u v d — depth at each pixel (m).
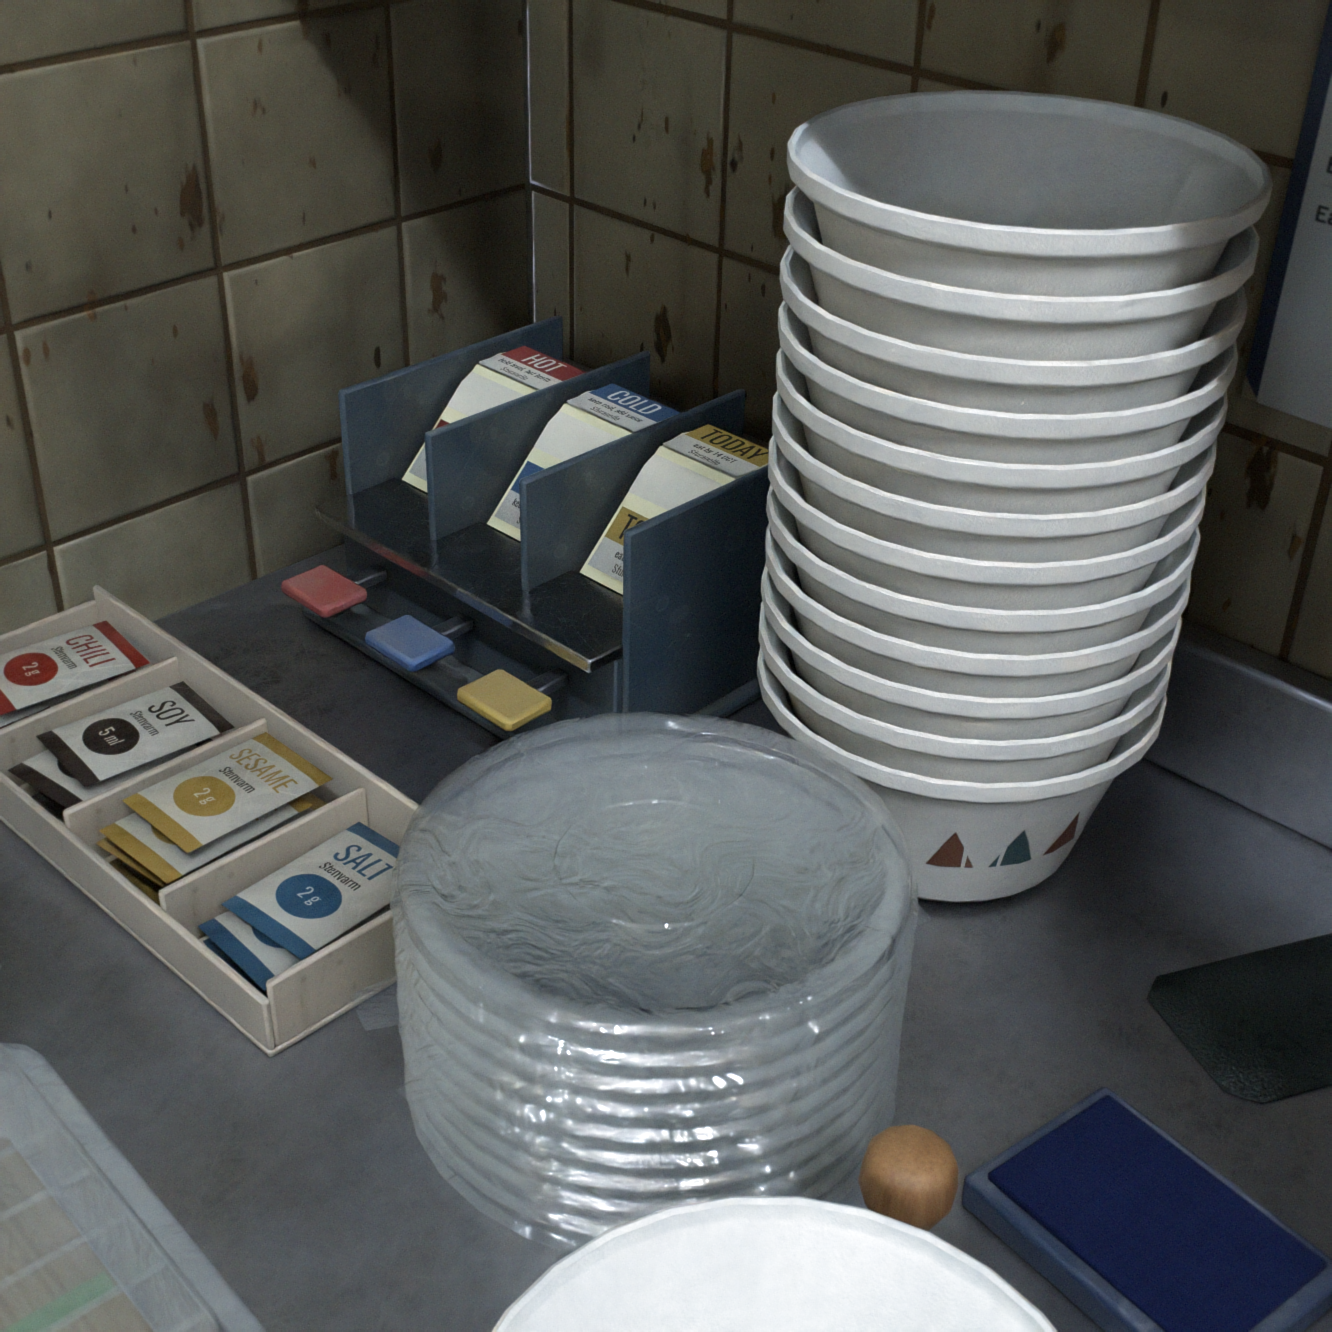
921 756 0.598
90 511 0.785
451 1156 0.530
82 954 0.617
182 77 0.736
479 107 0.855
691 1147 0.542
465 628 0.745
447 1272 0.509
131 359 0.770
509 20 0.847
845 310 0.546
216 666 0.708
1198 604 0.708
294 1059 0.578
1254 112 0.616
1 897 0.642
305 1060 0.577
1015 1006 0.606
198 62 0.740
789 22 0.743
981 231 0.494
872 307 0.533
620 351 0.893
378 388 0.778
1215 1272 0.497
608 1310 0.429
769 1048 0.481
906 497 0.546
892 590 0.574
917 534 0.558
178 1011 0.595
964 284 0.514
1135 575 0.576
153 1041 0.583
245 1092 0.565
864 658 0.592
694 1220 0.440
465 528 0.766
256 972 0.587
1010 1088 0.574
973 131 0.611
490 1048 0.488
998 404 0.528
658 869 0.546
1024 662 0.564
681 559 0.692
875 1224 0.438
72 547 0.786
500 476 0.770
